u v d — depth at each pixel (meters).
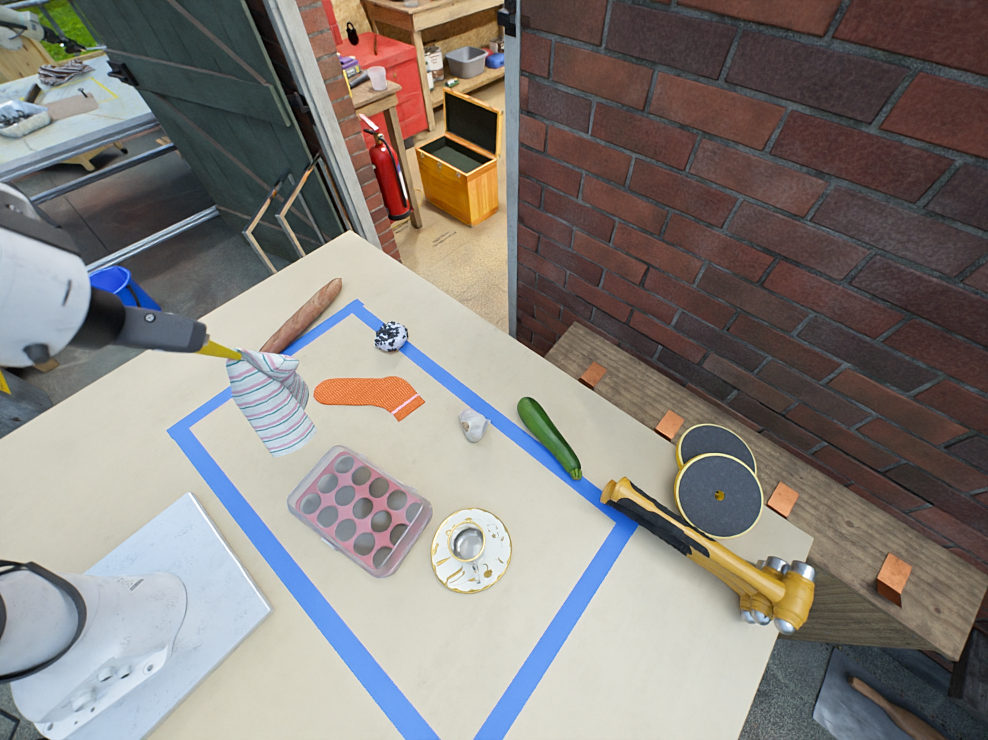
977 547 0.804
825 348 0.755
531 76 0.802
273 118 1.488
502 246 2.526
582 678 0.573
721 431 0.770
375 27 3.025
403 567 0.658
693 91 0.625
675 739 0.534
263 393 0.461
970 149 0.466
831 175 0.579
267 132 1.601
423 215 2.717
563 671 0.578
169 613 0.582
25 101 1.958
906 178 0.523
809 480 0.956
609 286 1.043
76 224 2.689
